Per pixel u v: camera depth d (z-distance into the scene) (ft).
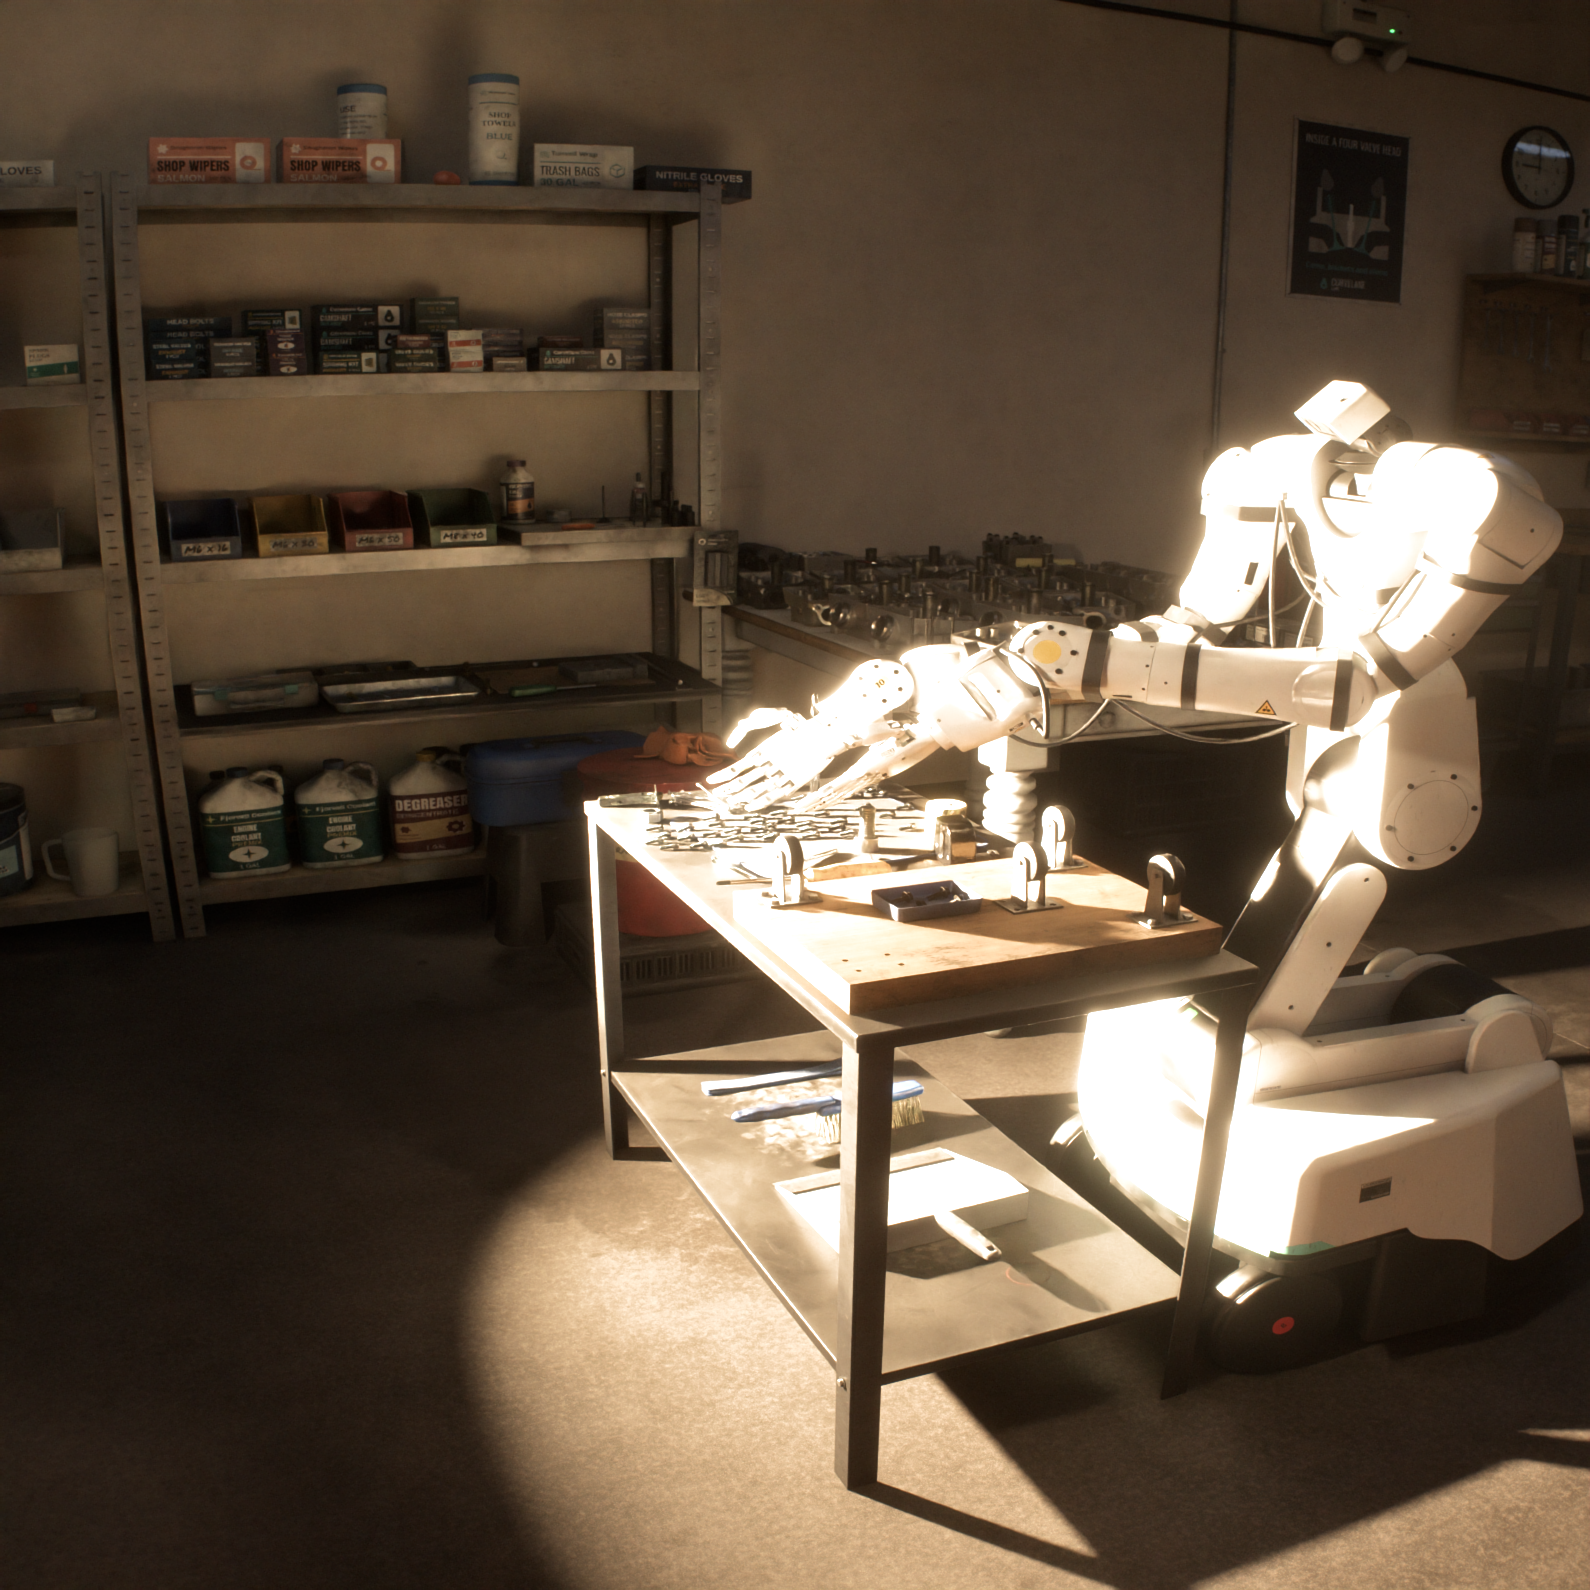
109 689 10.970
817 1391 5.885
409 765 12.095
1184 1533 5.041
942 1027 4.723
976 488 13.246
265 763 11.629
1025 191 12.481
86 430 10.301
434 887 11.931
